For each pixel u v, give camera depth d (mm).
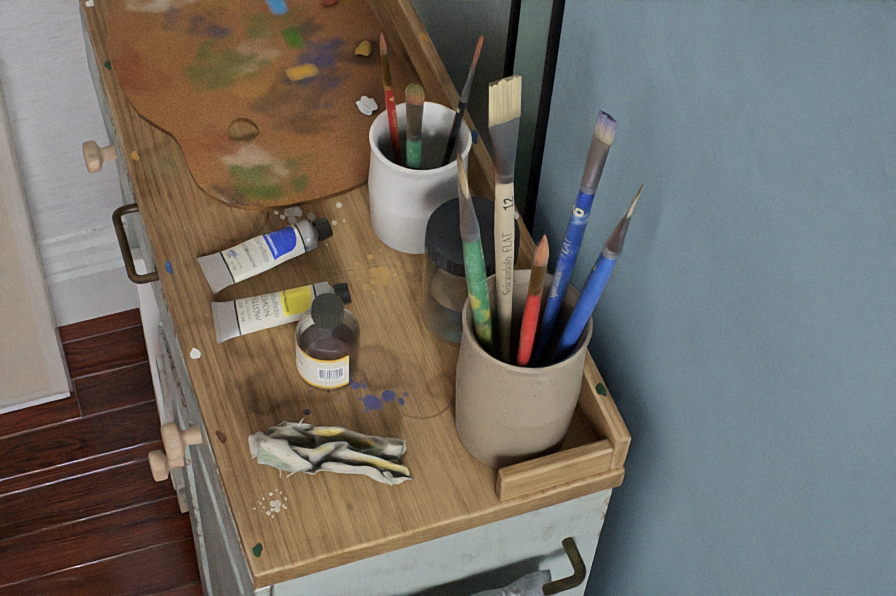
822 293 821
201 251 1232
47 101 1861
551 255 1245
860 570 851
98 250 2076
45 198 1989
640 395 1125
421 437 1134
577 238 1013
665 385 1073
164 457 1479
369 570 1123
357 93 1348
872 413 798
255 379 1157
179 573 1933
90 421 2067
